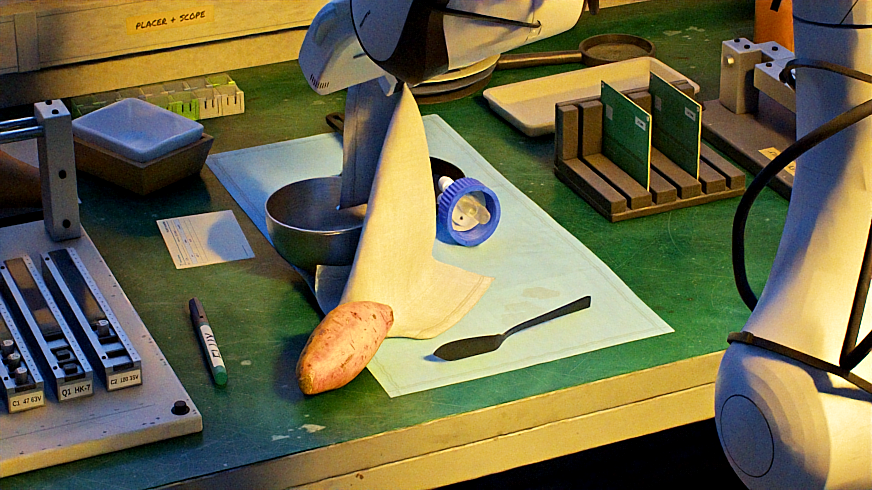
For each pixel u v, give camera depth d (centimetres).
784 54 212.3
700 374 173.0
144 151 198.4
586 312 179.1
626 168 200.6
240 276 185.9
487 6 145.7
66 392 163.0
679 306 180.2
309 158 209.0
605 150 204.2
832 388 108.2
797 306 110.4
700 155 204.2
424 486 165.4
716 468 278.1
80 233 189.6
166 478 156.0
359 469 162.1
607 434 171.3
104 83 227.2
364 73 167.3
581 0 149.9
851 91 108.7
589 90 224.1
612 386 169.6
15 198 196.3
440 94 223.9
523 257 188.7
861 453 109.0
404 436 162.7
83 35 220.8
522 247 190.5
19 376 161.9
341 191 182.2
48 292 175.3
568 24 151.3
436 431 163.8
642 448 278.1
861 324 108.9
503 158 208.8
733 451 111.9
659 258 188.5
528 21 148.3
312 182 189.1
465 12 143.2
